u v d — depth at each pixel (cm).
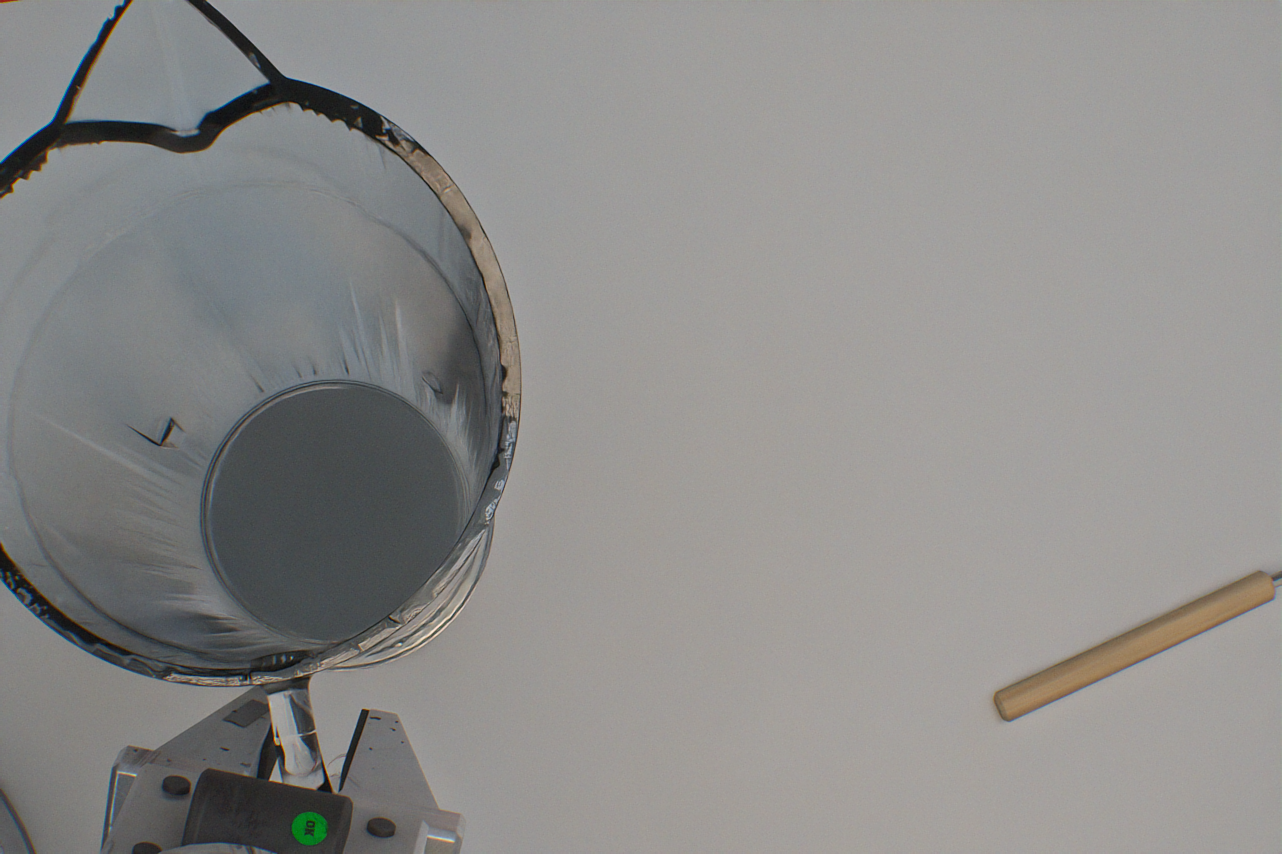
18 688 90.1
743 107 92.6
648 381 91.3
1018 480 90.7
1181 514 90.4
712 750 89.6
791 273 91.7
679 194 92.2
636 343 91.5
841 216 92.0
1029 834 89.0
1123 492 90.6
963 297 91.6
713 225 92.0
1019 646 89.9
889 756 89.4
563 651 90.1
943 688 89.7
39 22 93.4
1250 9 92.9
